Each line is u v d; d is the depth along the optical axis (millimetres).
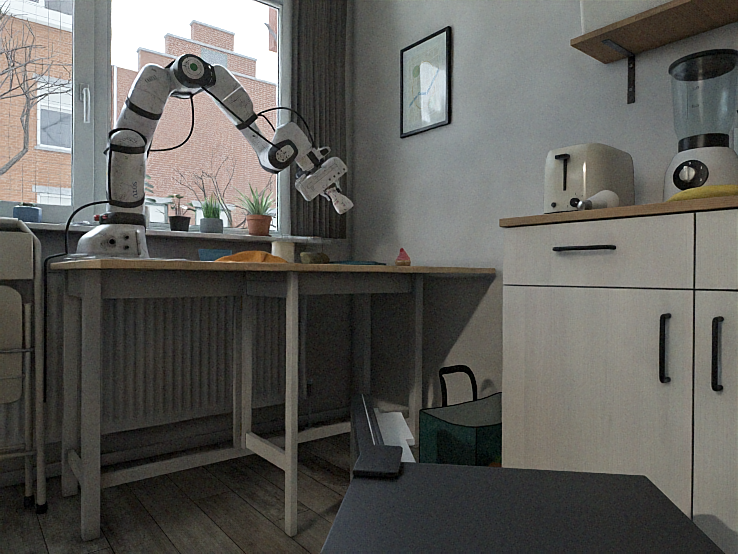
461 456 1416
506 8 1855
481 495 637
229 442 2154
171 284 1502
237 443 1635
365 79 2502
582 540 530
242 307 1609
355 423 947
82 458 1358
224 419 2174
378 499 624
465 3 2006
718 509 957
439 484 670
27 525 1434
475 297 1963
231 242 2187
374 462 722
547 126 1724
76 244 1824
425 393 2173
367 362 2373
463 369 1747
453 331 2051
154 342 1874
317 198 2345
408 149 2260
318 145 2342
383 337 2391
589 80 1609
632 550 511
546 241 1240
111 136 1510
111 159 1518
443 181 2095
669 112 1427
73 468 1530
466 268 1765
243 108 1754
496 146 1888
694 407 989
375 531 546
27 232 1605
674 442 1016
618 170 1342
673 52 1419
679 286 1010
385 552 505
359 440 850
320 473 1824
